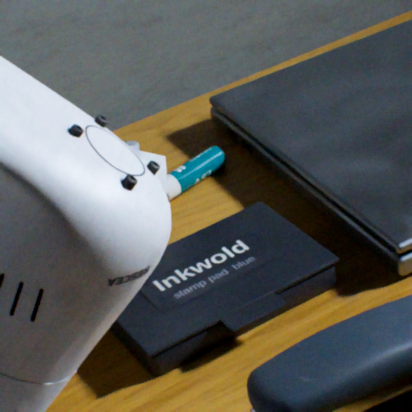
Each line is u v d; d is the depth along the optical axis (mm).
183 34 820
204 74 842
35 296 417
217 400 560
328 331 497
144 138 783
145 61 815
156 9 802
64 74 790
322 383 472
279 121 725
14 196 407
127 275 424
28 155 403
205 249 634
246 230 642
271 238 632
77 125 423
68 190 405
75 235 407
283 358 487
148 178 436
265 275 606
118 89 814
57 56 782
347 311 599
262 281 602
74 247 409
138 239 420
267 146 707
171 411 560
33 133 409
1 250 414
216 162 724
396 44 784
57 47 780
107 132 445
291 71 778
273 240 630
